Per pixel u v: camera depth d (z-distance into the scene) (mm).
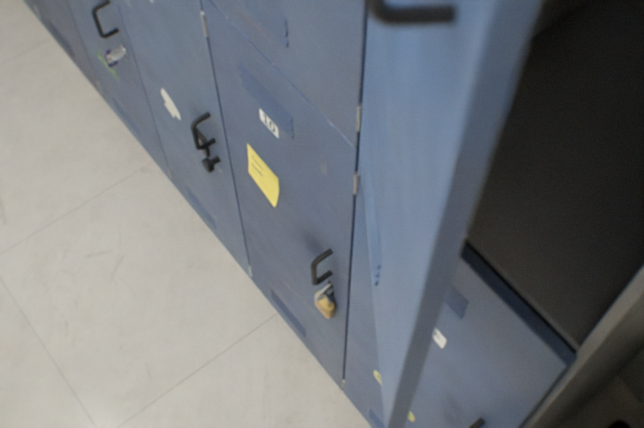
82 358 1738
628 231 803
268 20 851
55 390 1702
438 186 371
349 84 784
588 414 1675
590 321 755
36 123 2053
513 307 770
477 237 800
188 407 1684
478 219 810
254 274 1652
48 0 1823
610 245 795
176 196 1943
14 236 1889
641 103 883
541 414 898
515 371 843
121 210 1924
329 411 1679
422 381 1125
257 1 853
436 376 1063
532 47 924
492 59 278
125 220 1910
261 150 1138
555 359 752
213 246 1875
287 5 799
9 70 2141
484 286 789
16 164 1990
